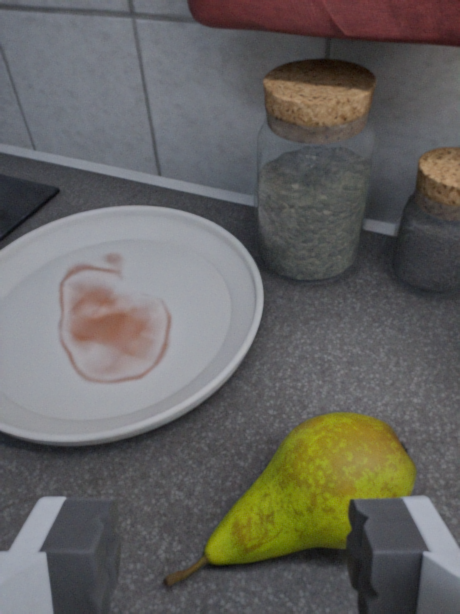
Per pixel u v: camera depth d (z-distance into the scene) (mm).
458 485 252
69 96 454
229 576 230
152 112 426
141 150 459
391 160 362
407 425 278
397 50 313
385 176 372
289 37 337
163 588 228
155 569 234
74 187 477
